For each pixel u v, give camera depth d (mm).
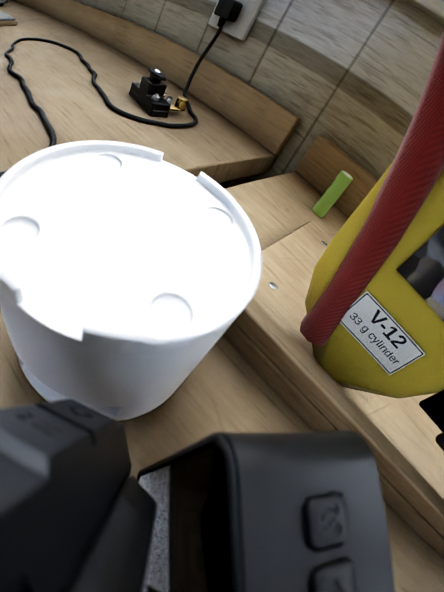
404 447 183
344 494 51
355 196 399
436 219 119
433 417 157
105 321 79
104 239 95
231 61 435
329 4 304
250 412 177
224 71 434
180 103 386
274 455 53
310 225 313
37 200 93
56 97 314
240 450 52
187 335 82
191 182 137
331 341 185
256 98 424
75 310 77
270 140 443
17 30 460
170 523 70
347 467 55
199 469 61
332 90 366
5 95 278
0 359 134
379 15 275
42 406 51
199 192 134
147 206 114
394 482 155
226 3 355
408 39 270
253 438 56
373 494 53
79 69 399
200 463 61
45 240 85
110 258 92
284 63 388
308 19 332
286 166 466
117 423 74
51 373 95
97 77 399
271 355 180
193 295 97
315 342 186
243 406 177
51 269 80
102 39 558
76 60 423
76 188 104
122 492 55
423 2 217
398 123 333
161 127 359
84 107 321
